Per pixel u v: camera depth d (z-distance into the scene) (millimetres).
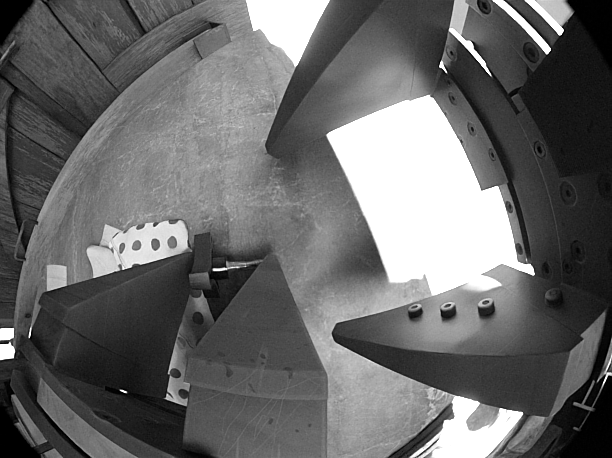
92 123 271
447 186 174
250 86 215
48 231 246
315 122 82
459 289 69
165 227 165
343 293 160
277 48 234
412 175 178
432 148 184
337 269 164
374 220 171
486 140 54
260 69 222
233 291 164
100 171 208
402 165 181
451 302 59
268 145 94
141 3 159
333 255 167
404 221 169
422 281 157
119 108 263
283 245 171
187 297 106
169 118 214
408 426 122
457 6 122
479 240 160
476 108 52
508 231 158
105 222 188
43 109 146
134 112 299
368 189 177
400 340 57
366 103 77
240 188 184
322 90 62
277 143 90
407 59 51
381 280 160
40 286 176
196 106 214
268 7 1548
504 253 154
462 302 59
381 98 75
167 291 87
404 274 159
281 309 53
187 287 107
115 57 219
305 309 158
